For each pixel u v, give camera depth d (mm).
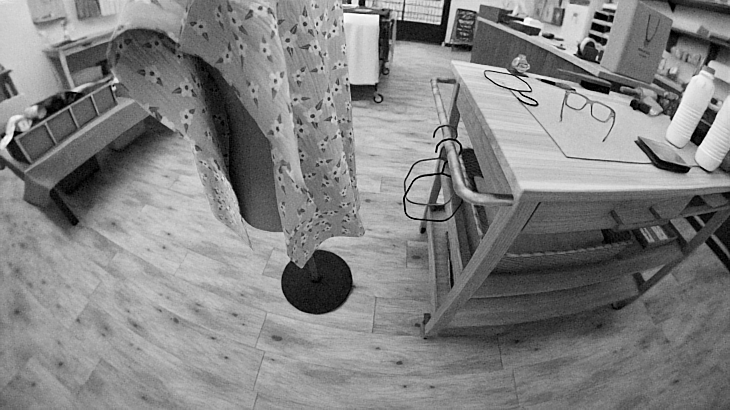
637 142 387
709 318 499
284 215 355
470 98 525
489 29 2383
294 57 332
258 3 223
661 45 781
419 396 522
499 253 371
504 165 325
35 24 1049
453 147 423
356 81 2166
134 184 1068
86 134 782
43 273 419
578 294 664
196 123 257
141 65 181
